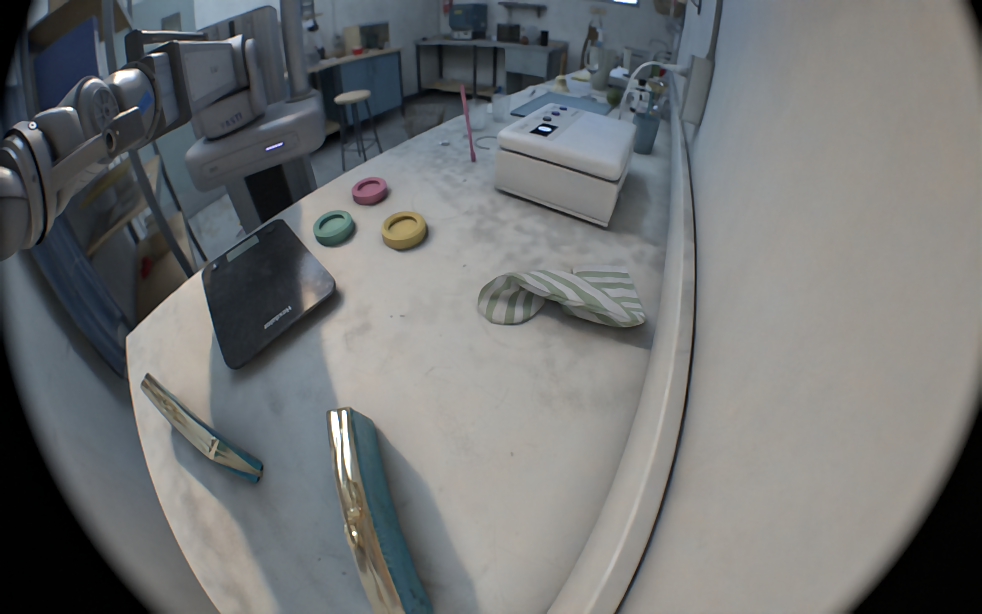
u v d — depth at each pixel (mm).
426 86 4339
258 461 141
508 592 101
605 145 422
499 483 174
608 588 71
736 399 105
